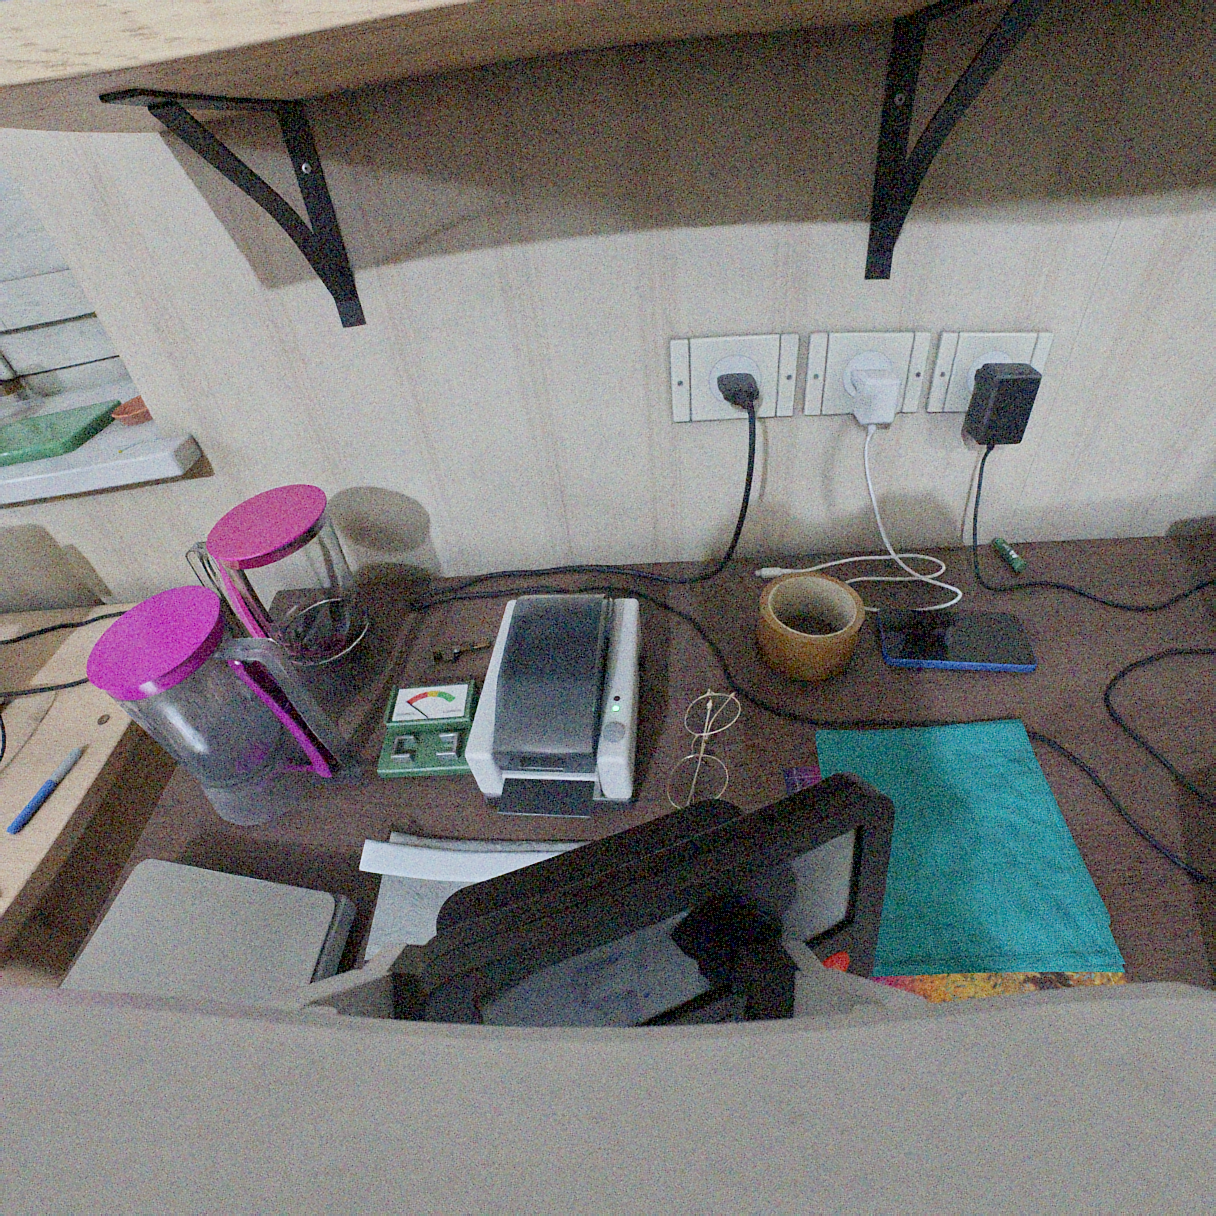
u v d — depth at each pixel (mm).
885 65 377
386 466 631
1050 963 336
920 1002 86
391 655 627
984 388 504
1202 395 532
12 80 225
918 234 456
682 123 412
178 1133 50
